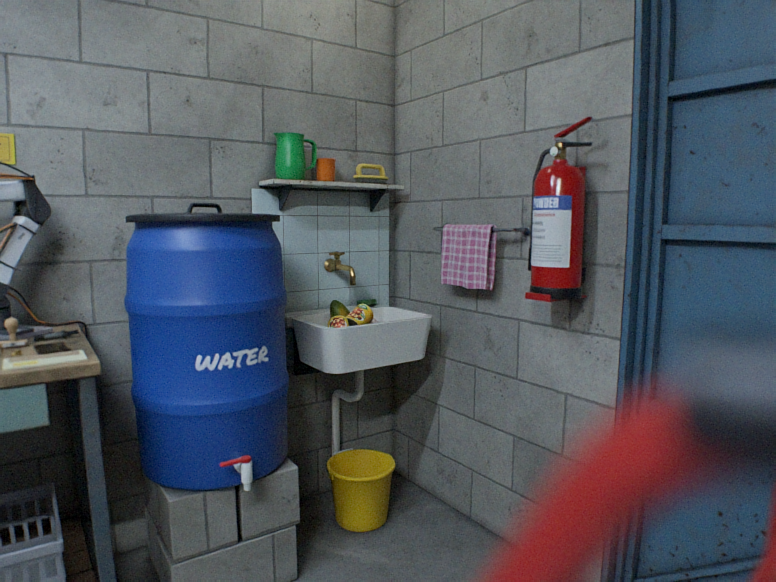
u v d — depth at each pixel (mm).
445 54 2026
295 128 2061
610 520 135
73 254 1672
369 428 2427
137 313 1474
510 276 1849
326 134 2140
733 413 103
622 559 1608
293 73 2030
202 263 1433
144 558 1830
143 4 1701
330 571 1782
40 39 1548
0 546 1473
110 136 1695
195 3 1794
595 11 1496
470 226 1877
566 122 1612
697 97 1381
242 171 1961
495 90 1835
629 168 1457
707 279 1402
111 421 1792
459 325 2082
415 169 2231
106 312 1748
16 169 1437
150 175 1780
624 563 1618
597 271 1567
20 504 1495
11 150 1539
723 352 110
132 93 1717
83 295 1702
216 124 1887
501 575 166
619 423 133
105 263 1730
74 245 1671
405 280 2347
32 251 1605
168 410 1472
